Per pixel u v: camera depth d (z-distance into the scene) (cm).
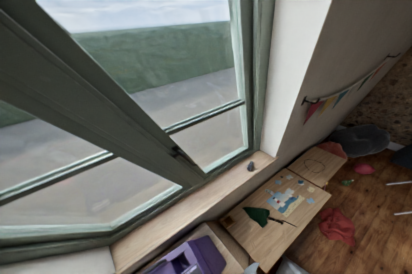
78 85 22.4
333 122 168.7
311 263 122.4
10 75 18.0
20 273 37.3
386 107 183.3
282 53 41.1
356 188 171.2
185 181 66.3
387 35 65.2
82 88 22.9
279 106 57.6
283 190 131.1
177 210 72.8
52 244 42.5
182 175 60.6
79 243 49.3
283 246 99.5
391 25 59.1
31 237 37.8
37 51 18.1
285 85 48.3
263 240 102.8
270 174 138.3
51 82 20.5
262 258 95.3
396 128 192.6
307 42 34.9
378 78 149.3
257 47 39.2
